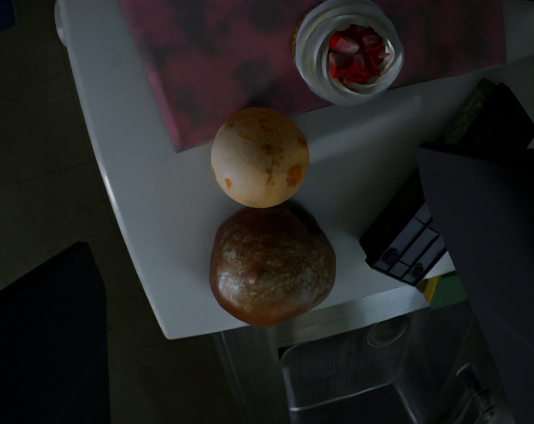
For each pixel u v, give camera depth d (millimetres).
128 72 225
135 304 1524
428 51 252
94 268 75
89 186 1213
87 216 1270
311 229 298
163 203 281
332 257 294
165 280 320
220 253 274
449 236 65
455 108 284
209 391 1958
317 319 522
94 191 1227
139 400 1914
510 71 273
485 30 246
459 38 248
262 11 219
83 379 59
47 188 1179
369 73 208
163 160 263
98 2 196
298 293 269
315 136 276
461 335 668
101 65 218
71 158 1146
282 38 231
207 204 289
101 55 215
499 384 662
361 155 292
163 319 344
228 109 250
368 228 332
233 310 286
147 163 262
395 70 202
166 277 318
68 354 57
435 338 775
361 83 211
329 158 288
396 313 555
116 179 263
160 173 268
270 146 214
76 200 1228
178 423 2115
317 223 307
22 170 1121
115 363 1709
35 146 1092
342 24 190
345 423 939
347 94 214
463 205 56
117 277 1434
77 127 1098
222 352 517
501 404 667
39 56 945
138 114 242
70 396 53
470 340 671
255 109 230
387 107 274
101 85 225
